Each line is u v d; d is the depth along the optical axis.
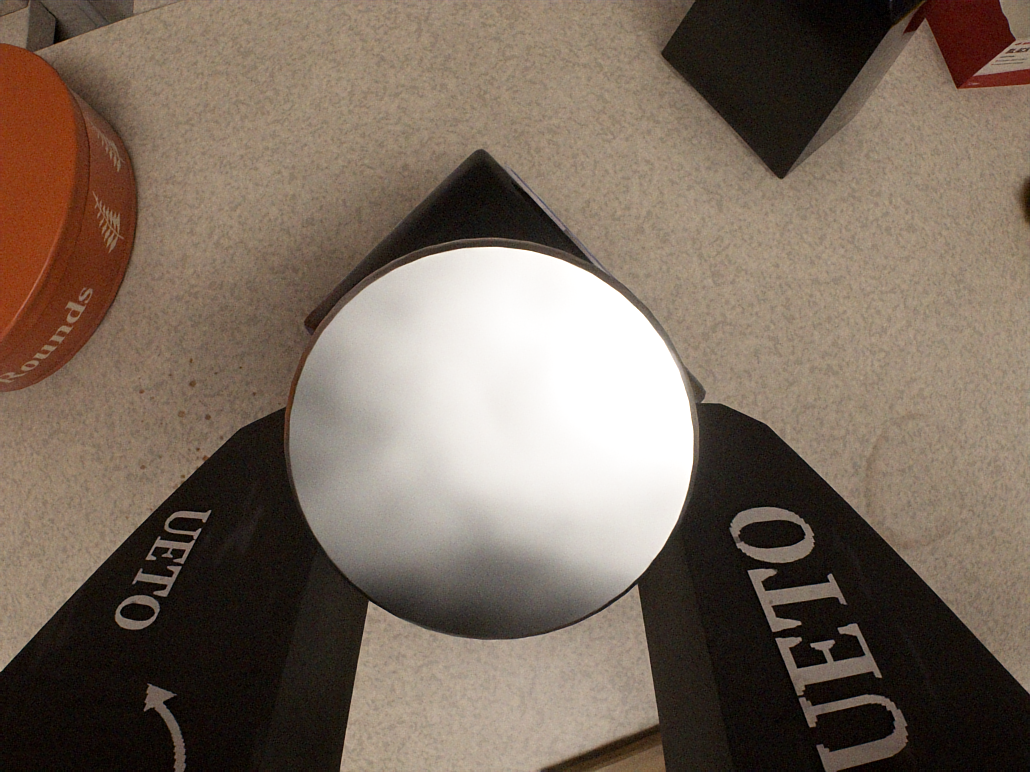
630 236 0.303
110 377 0.299
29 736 0.051
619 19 0.311
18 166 0.238
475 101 0.308
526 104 0.308
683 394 0.067
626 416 0.068
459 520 0.070
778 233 0.303
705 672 0.062
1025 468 0.295
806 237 0.303
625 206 0.304
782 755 0.052
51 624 0.063
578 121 0.307
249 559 0.072
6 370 0.261
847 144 0.307
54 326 0.264
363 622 0.095
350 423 0.069
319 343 0.067
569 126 0.307
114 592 0.067
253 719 0.056
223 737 0.054
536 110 0.308
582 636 0.291
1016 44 0.261
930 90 0.310
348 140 0.307
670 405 0.068
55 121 0.240
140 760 0.051
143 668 0.059
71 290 0.262
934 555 0.292
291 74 0.310
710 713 0.060
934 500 0.294
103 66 0.311
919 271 0.302
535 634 0.073
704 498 0.079
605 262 0.302
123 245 0.291
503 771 0.286
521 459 0.069
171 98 0.309
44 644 0.061
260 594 0.068
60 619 0.064
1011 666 0.287
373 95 0.308
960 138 0.308
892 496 0.294
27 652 0.060
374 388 0.068
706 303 0.301
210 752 0.053
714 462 0.085
